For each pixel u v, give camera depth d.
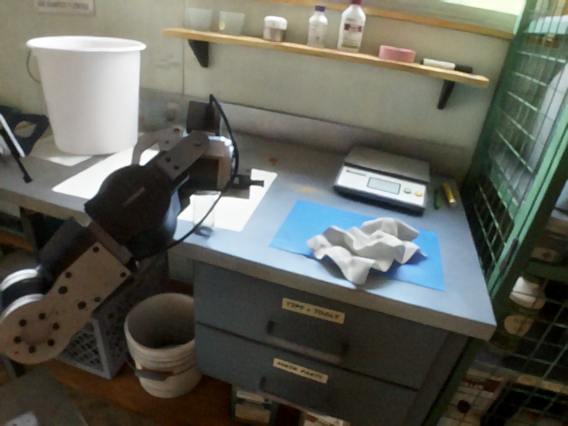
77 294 0.307
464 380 1.115
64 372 1.132
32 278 0.328
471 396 1.141
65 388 1.286
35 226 1.309
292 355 0.709
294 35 1.054
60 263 0.297
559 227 0.626
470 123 1.022
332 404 0.741
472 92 0.985
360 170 0.918
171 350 0.992
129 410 1.071
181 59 1.182
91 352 1.095
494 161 0.881
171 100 1.238
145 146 0.363
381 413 0.713
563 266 0.611
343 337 0.651
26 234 1.354
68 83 0.818
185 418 1.060
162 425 1.052
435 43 0.959
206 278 0.682
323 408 0.755
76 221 0.334
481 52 0.936
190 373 1.099
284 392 0.766
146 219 0.325
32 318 0.286
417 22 0.933
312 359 0.703
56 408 0.762
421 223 0.810
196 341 0.773
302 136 1.164
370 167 0.917
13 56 1.365
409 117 1.064
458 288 0.618
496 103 0.951
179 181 0.344
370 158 0.972
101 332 1.035
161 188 0.336
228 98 1.197
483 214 1.124
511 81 0.875
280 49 0.961
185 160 0.349
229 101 1.201
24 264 1.596
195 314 0.735
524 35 0.862
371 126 1.107
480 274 0.662
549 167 0.561
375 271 0.633
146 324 1.180
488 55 0.934
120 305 1.413
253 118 1.184
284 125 1.165
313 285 0.608
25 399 0.767
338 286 0.595
